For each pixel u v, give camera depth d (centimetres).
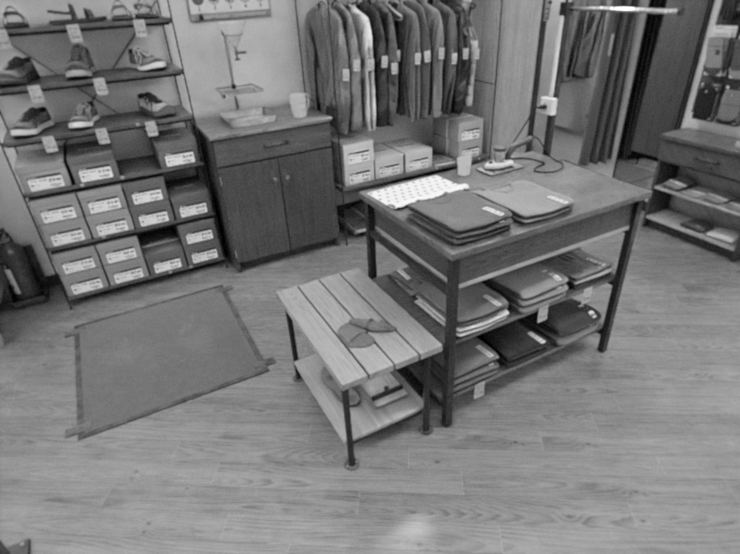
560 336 218.5
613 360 229.7
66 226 267.7
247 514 170.8
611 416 201.1
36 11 251.5
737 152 277.9
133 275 296.5
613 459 183.5
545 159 231.5
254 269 317.8
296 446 195.0
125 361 243.6
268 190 297.7
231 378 229.8
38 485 184.6
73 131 253.0
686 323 250.9
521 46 319.0
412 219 178.9
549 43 401.6
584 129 392.2
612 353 233.9
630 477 176.7
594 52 366.0
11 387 231.6
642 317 256.8
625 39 333.3
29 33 227.6
